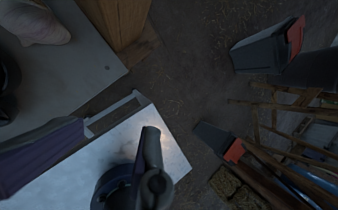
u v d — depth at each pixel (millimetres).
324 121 3351
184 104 1152
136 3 89
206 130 1149
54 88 157
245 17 1156
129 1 81
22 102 147
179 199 1612
